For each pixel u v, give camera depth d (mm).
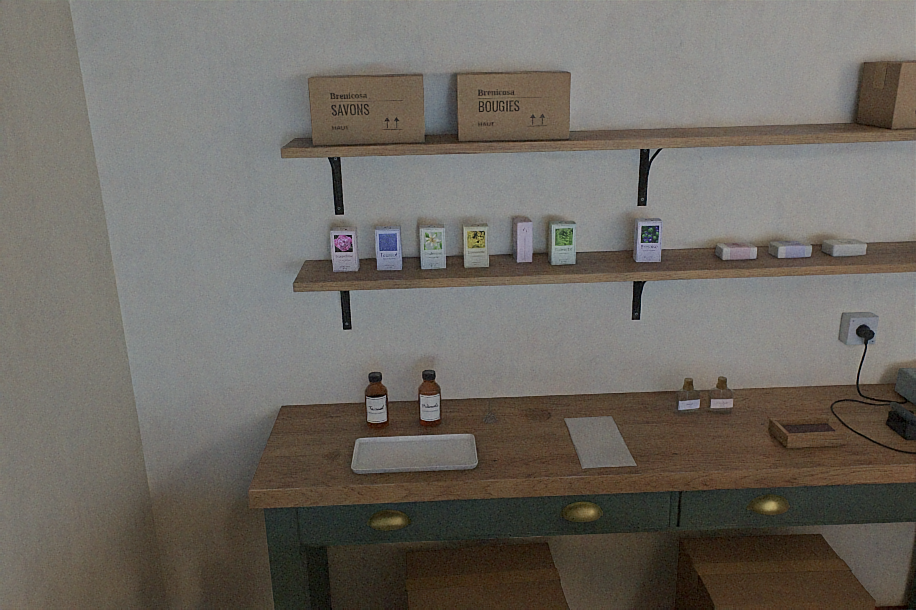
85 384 1887
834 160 2075
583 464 1862
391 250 1963
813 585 2113
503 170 2044
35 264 1668
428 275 1925
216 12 1897
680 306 2182
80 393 1859
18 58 1632
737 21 1957
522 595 2092
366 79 1772
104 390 1994
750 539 2310
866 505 1909
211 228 2056
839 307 2204
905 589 2509
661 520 1898
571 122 2014
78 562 1825
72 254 1841
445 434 1996
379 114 1797
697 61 1982
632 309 2173
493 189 2058
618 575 2447
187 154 1996
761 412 2114
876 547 2456
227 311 2128
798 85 2012
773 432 1989
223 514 2319
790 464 1852
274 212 2051
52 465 1714
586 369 2228
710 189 2084
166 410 2209
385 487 1804
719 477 1835
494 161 2036
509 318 2170
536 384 2235
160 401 2200
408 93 1787
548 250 2018
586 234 2107
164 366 2168
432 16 1921
